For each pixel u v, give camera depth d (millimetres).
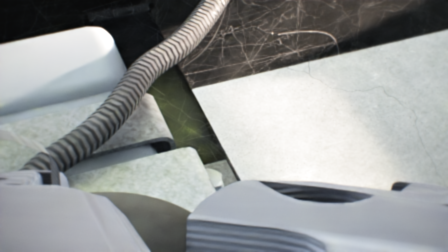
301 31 786
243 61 784
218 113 1351
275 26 772
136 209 241
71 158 446
